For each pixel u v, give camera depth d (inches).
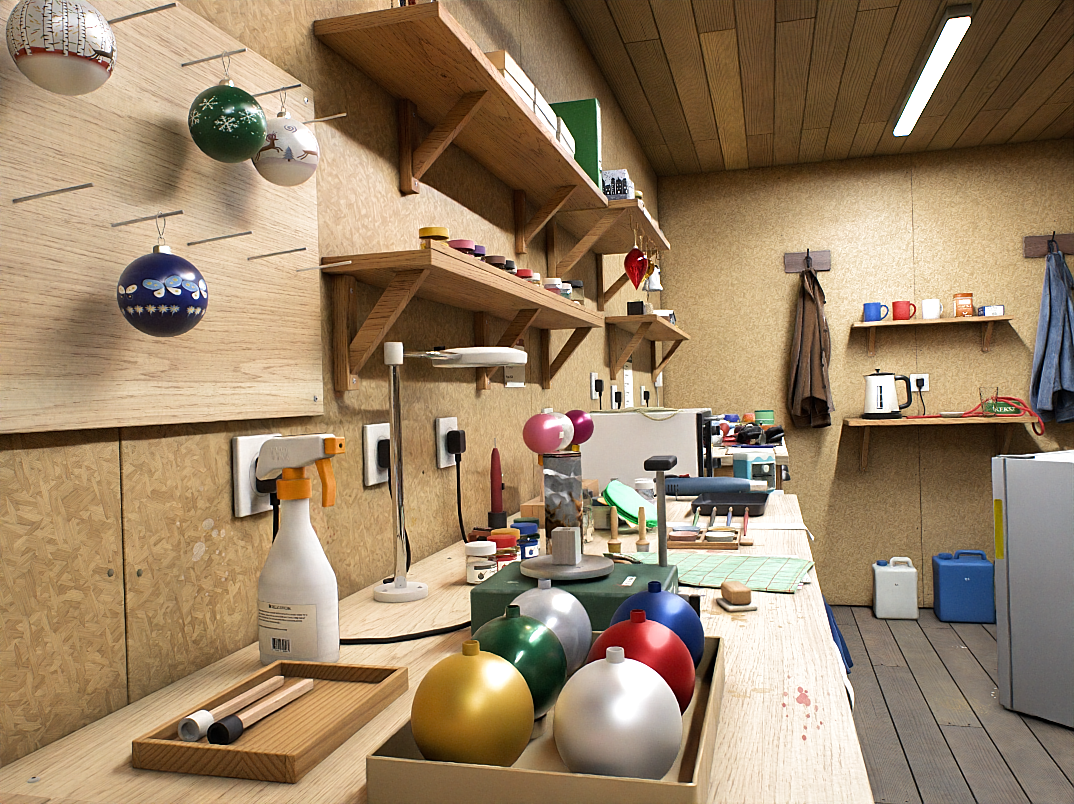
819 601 40.47
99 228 28.06
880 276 169.07
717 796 21.40
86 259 27.49
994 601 164.56
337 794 22.14
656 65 118.21
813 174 172.05
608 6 100.14
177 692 30.41
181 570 32.30
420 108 54.30
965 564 156.81
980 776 96.05
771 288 174.44
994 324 163.93
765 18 104.24
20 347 24.97
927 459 167.30
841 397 171.24
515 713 21.06
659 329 134.06
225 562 34.90
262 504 36.90
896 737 107.33
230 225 34.95
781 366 174.14
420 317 55.26
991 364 164.15
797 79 125.26
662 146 157.43
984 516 164.82
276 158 34.33
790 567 46.52
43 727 26.04
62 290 26.52
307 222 40.85
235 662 33.73
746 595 39.09
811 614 38.21
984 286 164.29
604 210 86.35
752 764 23.15
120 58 29.21
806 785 21.84
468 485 63.10
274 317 37.88
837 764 23.00
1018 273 162.75
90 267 27.64
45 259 25.92
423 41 44.13
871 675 130.50
